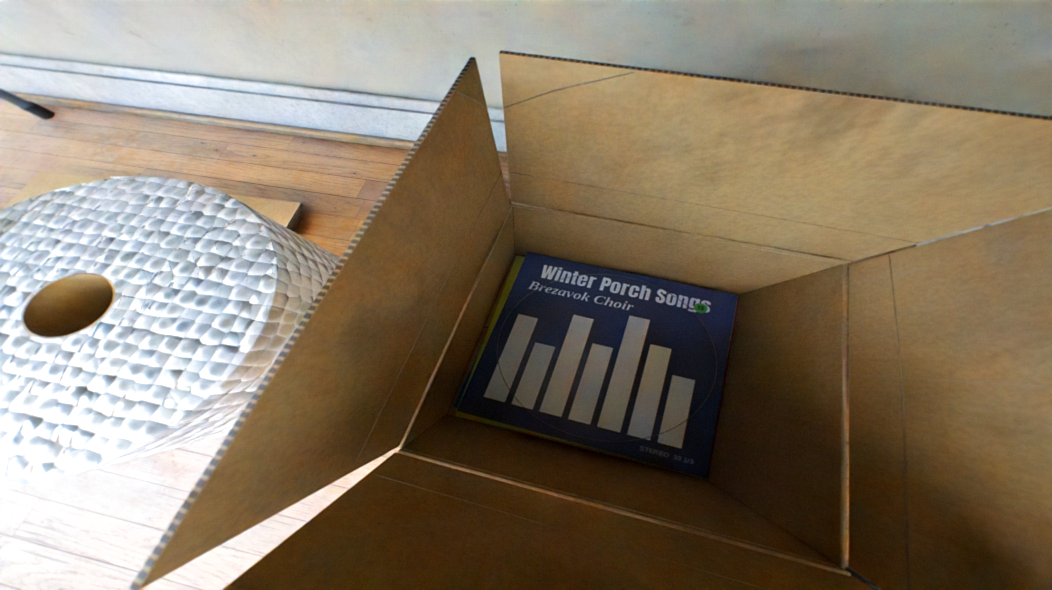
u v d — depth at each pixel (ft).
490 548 0.518
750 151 0.641
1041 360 0.559
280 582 0.371
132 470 1.328
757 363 1.204
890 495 0.690
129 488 1.304
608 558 0.563
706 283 1.429
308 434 0.464
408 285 0.604
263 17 1.321
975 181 0.592
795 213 0.808
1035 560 0.494
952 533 0.586
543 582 0.467
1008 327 0.612
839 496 0.778
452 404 1.365
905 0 0.905
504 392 1.275
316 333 0.414
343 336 0.468
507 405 1.256
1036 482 0.519
